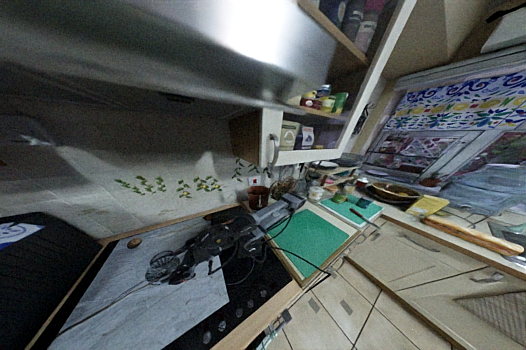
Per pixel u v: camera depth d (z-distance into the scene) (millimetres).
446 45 556
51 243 310
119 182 414
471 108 690
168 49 83
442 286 603
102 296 310
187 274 269
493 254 481
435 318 664
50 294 281
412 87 813
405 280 730
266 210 389
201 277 360
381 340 679
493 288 484
